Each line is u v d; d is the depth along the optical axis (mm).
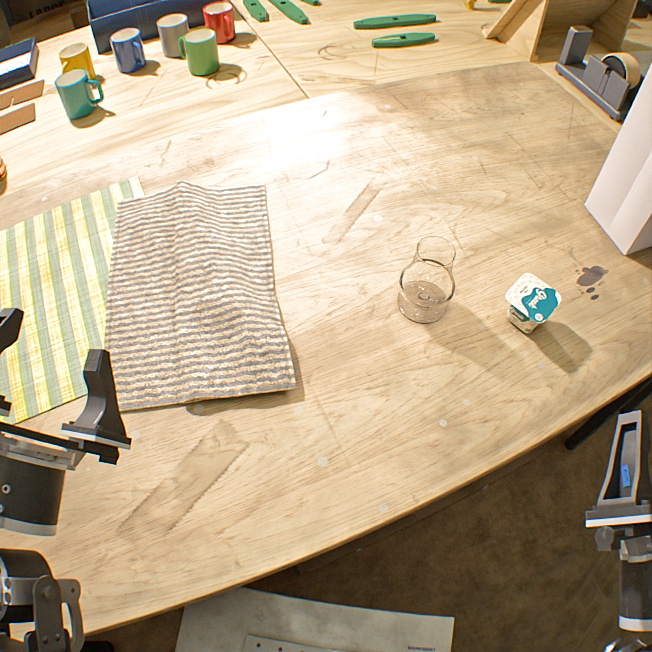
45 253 739
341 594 1181
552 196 821
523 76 1046
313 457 575
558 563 1208
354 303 693
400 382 629
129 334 655
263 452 578
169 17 1107
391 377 632
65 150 947
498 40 1226
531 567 1206
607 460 1366
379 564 1224
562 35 1284
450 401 615
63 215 784
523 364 643
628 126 654
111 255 730
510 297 639
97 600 474
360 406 611
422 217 783
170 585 489
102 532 517
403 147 878
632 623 268
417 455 577
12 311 317
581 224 787
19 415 589
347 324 674
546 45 1233
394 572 1212
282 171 838
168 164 851
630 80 909
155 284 700
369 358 647
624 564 293
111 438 383
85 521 522
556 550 1228
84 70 965
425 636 731
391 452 579
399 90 985
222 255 705
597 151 902
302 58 1129
